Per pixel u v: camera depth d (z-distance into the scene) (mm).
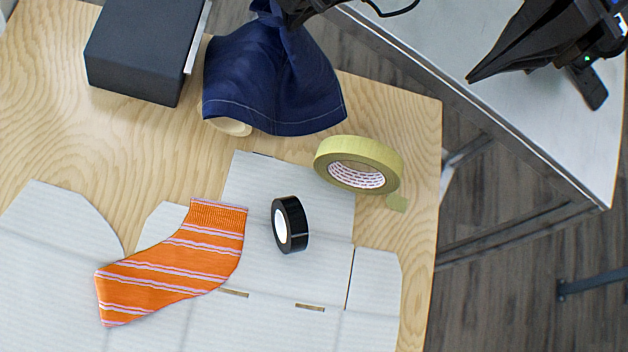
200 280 487
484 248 881
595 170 604
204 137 569
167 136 562
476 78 344
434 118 629
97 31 525
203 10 559
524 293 1385
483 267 1416
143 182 533
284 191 549
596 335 1321
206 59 590
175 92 540
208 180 545
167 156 551
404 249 538
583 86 666
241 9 1742
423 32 663
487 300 1362
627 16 525
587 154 616
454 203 1513
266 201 540
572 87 673
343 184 547
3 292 448
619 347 1297
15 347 423
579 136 629
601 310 1373
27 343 427
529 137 611
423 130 617
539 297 1382
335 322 485
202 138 568
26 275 461
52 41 596
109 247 491
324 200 550
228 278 494
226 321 472
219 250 505
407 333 489
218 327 468
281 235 507
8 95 554
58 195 507
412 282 519
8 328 431
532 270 1429
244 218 526
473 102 639
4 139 529
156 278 480
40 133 539
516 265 1432
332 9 689
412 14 675
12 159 520
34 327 437
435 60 643
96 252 486
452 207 1505
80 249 485
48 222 492
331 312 490
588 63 654
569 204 653
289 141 582
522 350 1283
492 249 866
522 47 309
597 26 280
